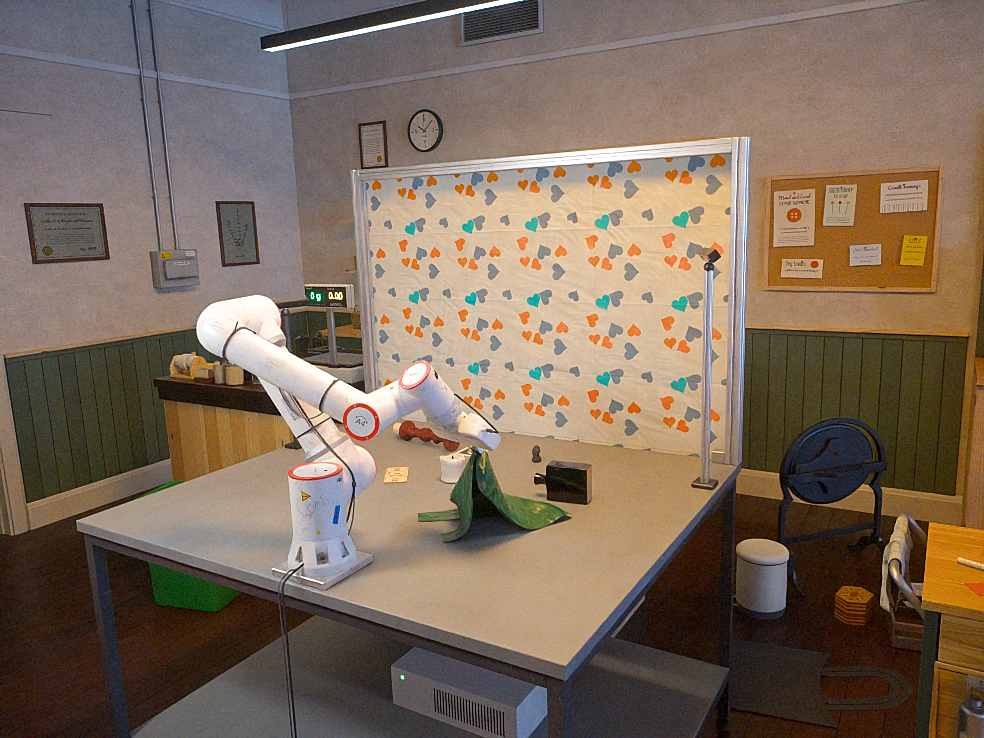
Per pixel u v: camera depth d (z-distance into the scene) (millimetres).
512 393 2696
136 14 4691
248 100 5504
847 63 3880
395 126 5374
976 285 3765
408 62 5225
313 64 5653
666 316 2355
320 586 1591
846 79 3895
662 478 2198
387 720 2209
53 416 4437
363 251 2881
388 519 1961
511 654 1345
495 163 2534
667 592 3380
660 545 1748
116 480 4798
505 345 2675
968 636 1532
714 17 4167
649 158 2256
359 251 2897
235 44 5374
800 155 4068
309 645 2623
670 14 4283
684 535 1845
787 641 2960
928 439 3986
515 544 1781
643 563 1660
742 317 2205
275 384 1600
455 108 5100
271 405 3480
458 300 2744
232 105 5387
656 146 2238
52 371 4415
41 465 4397
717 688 2305
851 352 4102
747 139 2115
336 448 1743
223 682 2424
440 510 2010
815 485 3443
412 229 2793
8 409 4214
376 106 5428
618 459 2386
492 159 2527
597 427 2546
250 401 3549
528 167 2464
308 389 1574
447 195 2689
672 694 2284
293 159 5912
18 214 4207
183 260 4995
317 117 5723
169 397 3859
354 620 1553
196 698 2345
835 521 4092
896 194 3858
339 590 1584
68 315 4484
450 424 1738
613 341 2461
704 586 3423
